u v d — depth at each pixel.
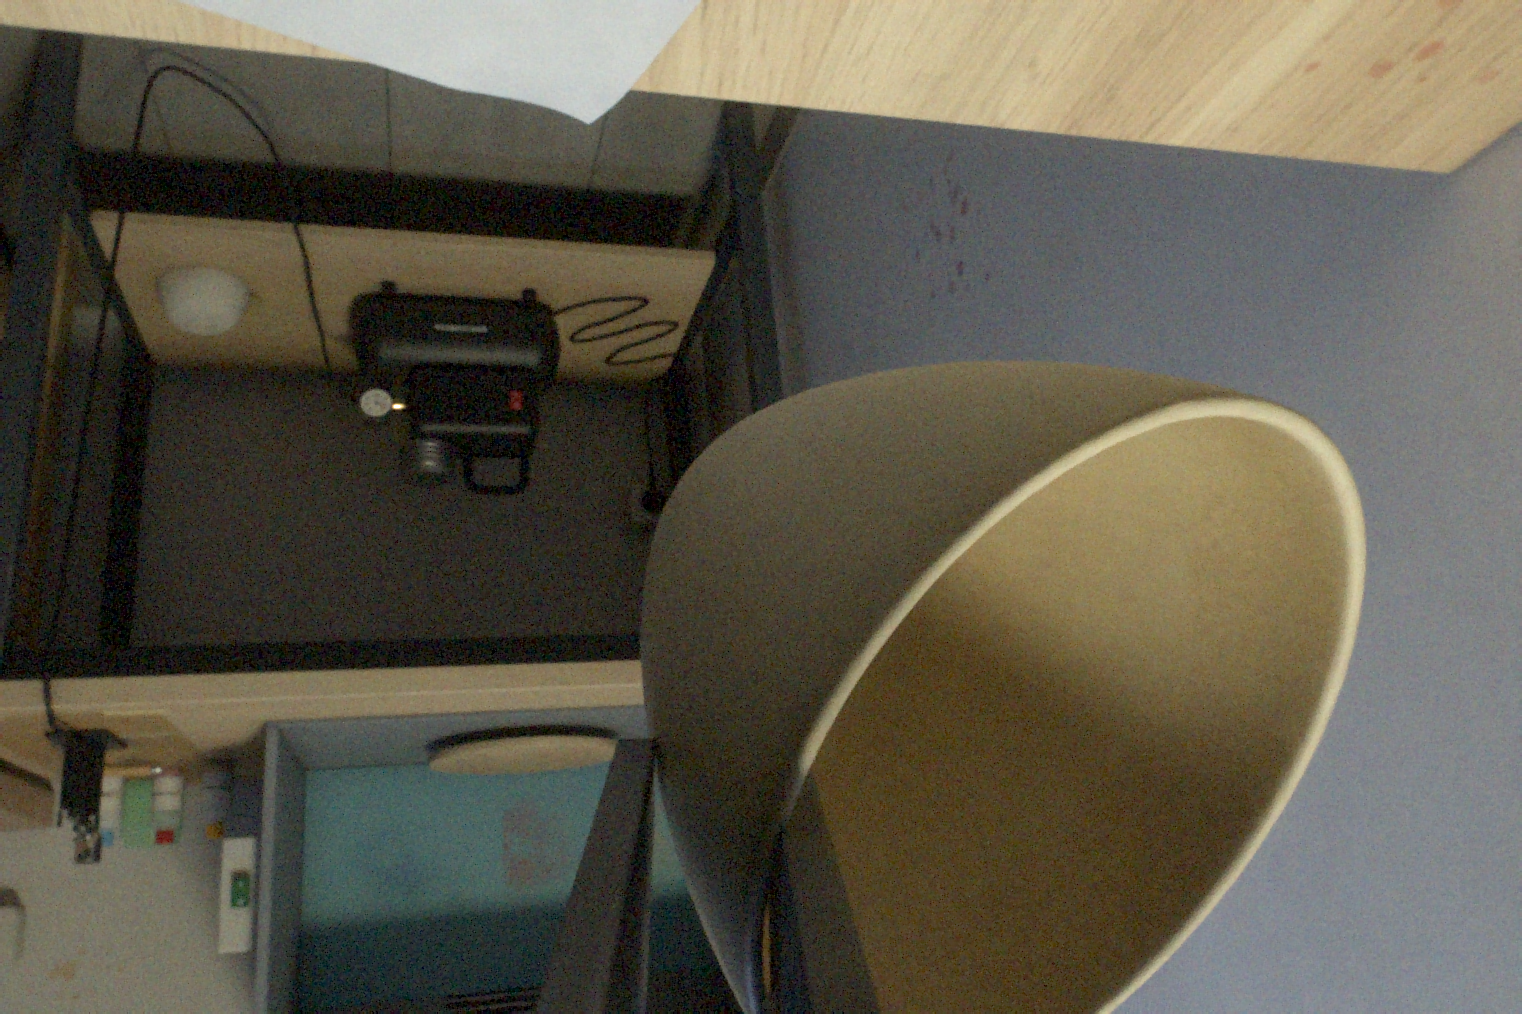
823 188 1.543
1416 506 0.625
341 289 1.705
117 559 1.729
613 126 1.723
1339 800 0.676
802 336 1.624
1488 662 0.583
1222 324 0.777
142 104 1.418
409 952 1.602
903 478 0.121
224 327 1.667
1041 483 0.113
